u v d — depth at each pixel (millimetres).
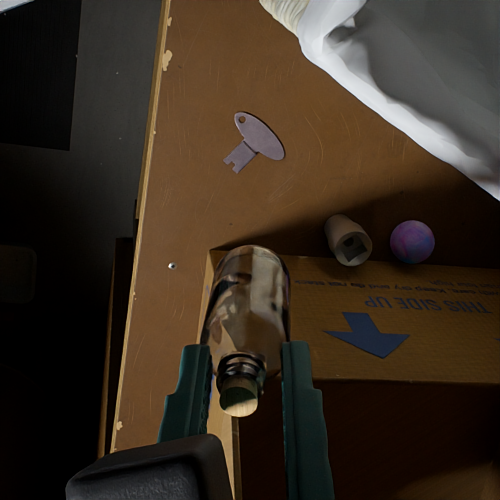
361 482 695
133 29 1357
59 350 1601
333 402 652
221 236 574
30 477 1171
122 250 1459
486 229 610
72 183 1456
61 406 1660
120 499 112
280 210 573
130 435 636
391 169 574
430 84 359
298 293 522
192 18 505
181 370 282
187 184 553
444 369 447
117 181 1469
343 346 457
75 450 1714
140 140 1443
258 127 542
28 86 1365
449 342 482
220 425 459
